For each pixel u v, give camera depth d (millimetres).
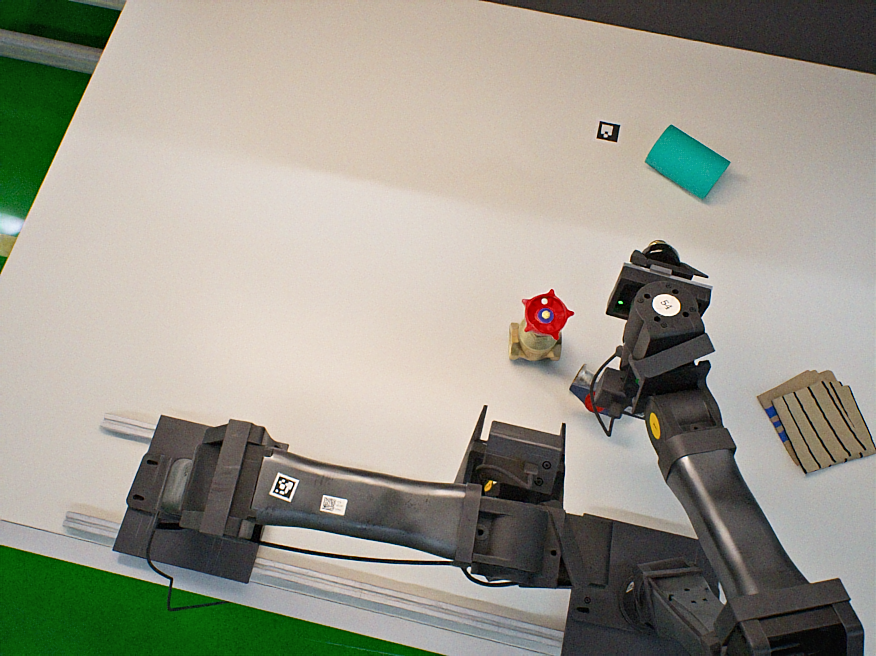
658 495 1015
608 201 1165
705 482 643
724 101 1228
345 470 586
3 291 1107
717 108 1224
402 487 586
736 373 1074
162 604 1812
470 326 1094
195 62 1246
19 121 2263
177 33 1265
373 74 1240
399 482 588
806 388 1059
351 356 1078
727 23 1218
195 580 977
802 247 1141
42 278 1114
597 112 1219
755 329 1096
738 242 1143
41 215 1149
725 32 1237
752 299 1112
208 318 1095
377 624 961
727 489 636
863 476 1026
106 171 1175
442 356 1079
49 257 1126
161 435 1011
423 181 1174
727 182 1178
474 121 1212
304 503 570
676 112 1220
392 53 1255
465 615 947
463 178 1176
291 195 1164
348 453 1031
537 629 939
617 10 1245
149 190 1165
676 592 770
